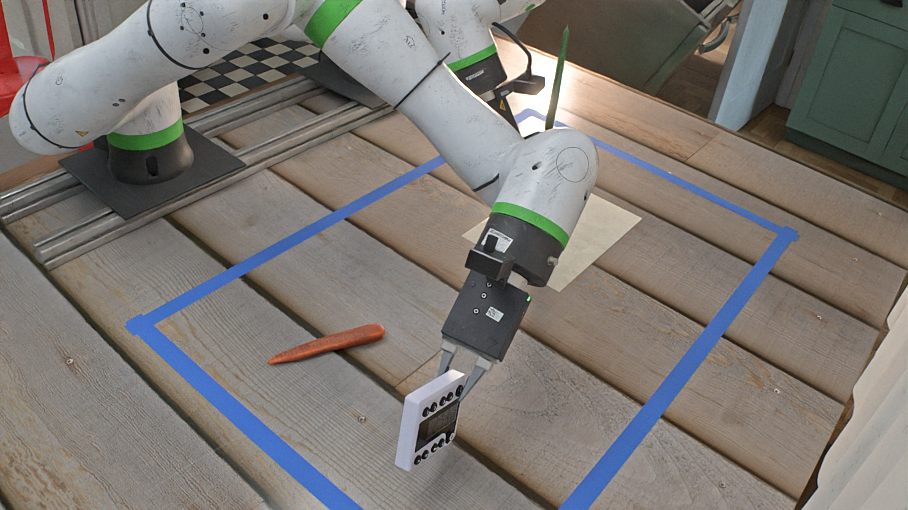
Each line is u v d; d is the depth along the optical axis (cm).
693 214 139.1
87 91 90.7
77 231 112.7
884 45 275.0
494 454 91.6
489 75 119.3
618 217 135.9
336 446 90.5
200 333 103.4
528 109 167.5
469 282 87.0
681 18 233.0
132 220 120.0
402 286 115.4
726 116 300.6
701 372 106.0
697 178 150.1
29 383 93.0
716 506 87.8
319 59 174.1
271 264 116.8
